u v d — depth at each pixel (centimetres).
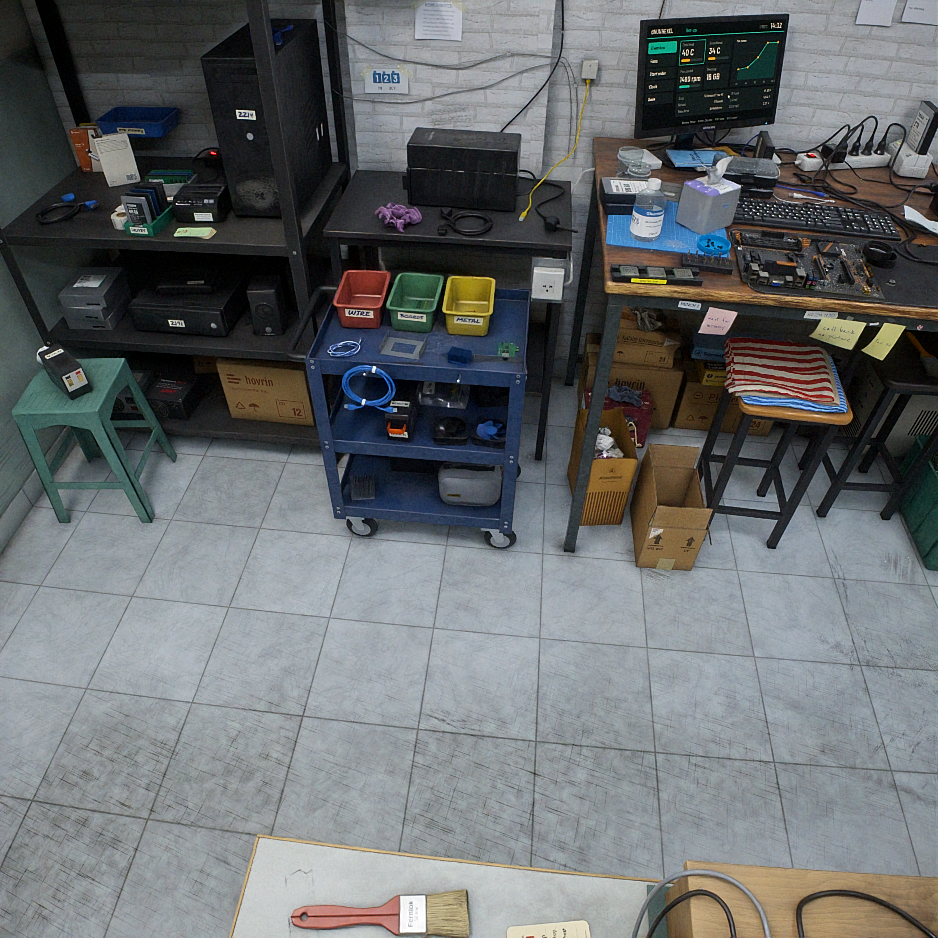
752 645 192.8
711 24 170.4
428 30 188.0
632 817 160.4
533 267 190.3
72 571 207.5
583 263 234.9
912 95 190.5
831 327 149.9
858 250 159.1
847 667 188.0
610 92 200.3
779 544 218.3
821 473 240.8
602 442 213.8
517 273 239.8
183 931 142.2
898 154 193.1
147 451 220.3
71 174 216.0
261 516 224.0
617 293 149.1
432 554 214.2
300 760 169.0
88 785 163.1
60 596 201.1
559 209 198.8
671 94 176.7
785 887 69.8
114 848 153.4
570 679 185.3
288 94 175.0
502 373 163.0
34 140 209.7
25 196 208.8
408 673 186.1
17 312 210.9
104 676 183.5
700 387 241.6
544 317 258.2
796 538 220.1
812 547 217.6
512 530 221.3
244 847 154.5
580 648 191.9
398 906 78.7
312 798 162.6
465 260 238.2
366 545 216.3
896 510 228.9
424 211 196.7
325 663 187.7
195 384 239.9
